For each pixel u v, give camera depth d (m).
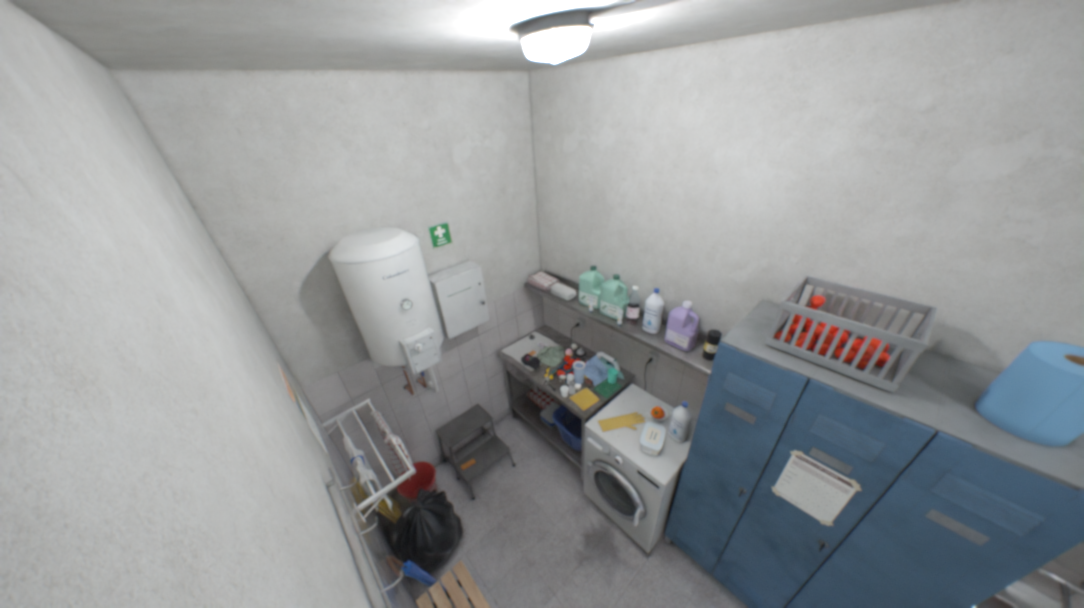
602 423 2.274
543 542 2.452
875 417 1.127
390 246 1.651
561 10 0.803
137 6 0.593
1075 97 0.916
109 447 0.247
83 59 0.853
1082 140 0.933
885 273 1.340
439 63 1.600
